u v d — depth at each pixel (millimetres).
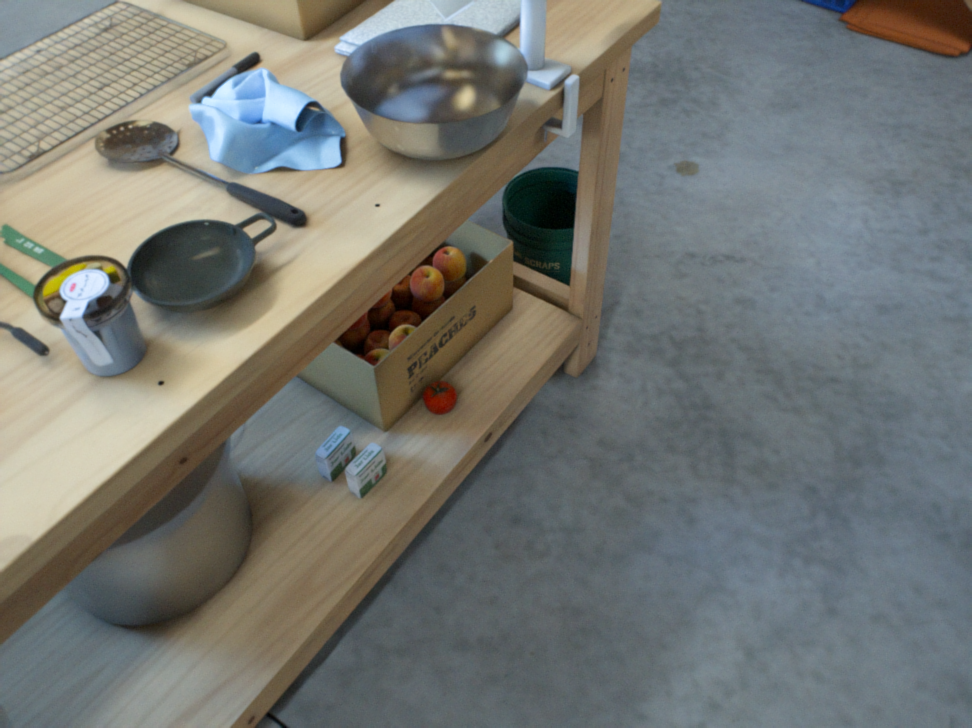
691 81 2862
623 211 2426
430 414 1710
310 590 1466
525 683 1559
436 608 1656
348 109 1236
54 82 1260
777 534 1751
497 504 1806
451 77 1223
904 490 1815
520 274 1997
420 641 1613
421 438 1672
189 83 1286
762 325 2132
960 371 2027
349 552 1512
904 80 2849
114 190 1120
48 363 925
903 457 1870
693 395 1990
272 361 964
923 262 2273
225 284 984
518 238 2089
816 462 1864
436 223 1196
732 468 1857
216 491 1348
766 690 1545
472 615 1645
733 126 2690
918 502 1796
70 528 814
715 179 2516
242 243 1003
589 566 1710
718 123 2701
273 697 1406
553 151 2616
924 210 2412
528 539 1751
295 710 1533
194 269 1003
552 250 2067
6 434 863
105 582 1303
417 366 1662
